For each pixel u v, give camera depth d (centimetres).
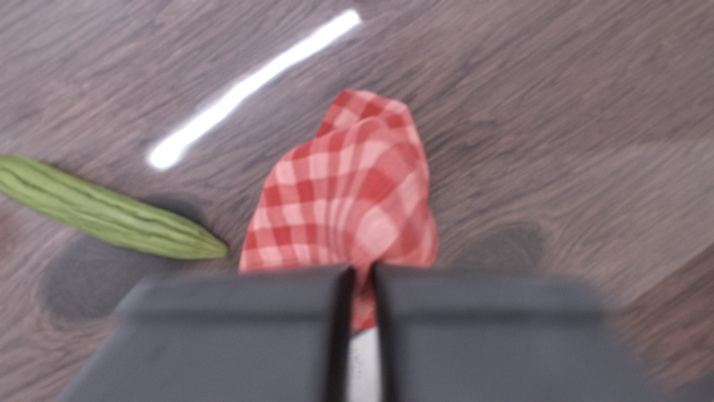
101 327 26.7
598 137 27.6
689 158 28.0
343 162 18.1
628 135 27.7
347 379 7.8
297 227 22.6
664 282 28.3
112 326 26.7
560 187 27.7
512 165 27.4
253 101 26.4
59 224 26.2
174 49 26.0
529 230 27.7
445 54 26.9
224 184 26.6
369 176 13.8
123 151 26.2
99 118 26.0
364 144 15.8
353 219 12.9
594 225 27.9
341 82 26.6
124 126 26.1
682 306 28.5
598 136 27.6
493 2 26.8
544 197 27.6
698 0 27.5
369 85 26.7
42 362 26.6
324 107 26.7
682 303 28.5
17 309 26.4
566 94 27.4
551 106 27.4
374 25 26.6
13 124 25.8
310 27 26.4
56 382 26.7
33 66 25.7
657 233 28.1
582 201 27.8
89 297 26.6
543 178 27.6
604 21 27.2
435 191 27.3
